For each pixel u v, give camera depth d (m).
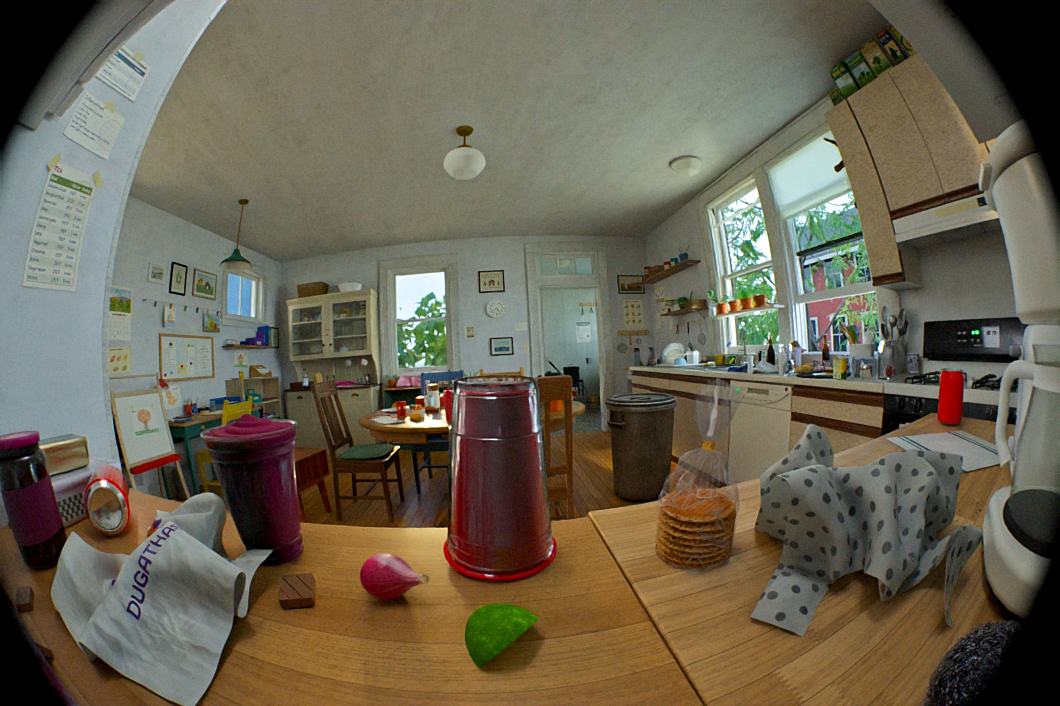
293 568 0.236
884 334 1.225
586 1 0.980
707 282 3.292
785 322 2.199
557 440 4.504
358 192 2.834
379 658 0.151
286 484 0.251
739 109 1.655
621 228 4.368
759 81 1.310
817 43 0.782
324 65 1.197
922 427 0.368
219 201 2.213
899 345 1.092
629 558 0.260
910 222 0.794
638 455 2.322
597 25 1.145
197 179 1.745
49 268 0.147
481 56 1.388
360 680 0.130
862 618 0.105
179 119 1.035
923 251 0.888
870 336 1.254
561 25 1.162
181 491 2.033
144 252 1.761
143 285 1.813
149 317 1.934
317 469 2.211
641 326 4.765
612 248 4.701
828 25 0.606
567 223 4.190
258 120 1.440
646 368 3.554
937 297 0.851
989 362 0.498
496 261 4.600
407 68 1.401
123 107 0.195
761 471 1.797
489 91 1.713
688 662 0.134
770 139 1.875
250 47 0.834
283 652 0.135
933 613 0.062
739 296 2.710
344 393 4.086
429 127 2.035
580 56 1.401
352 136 1.956
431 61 1.379
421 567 0.263
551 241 4.604
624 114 1.950
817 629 0.118
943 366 0.816
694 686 0.117
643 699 0.116
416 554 0.285
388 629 0.180
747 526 0.271
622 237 4.706
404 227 3.909
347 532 0.319
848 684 0.066
